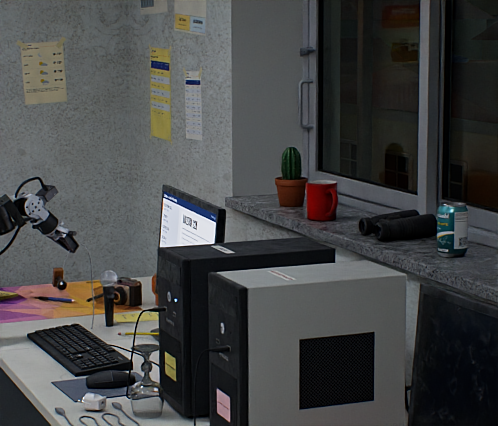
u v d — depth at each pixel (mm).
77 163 4728
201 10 4017
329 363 2606
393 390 2670
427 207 3297
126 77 4748
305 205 3693
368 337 2630
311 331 2582
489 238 3029
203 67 4036
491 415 2171
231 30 3806
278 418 2583
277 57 3871
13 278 4702
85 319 3819
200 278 2827
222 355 2619
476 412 2209
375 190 3538
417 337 2369
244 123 3862
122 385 3108
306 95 3893
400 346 2661
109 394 3054
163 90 4395
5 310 3933
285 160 3653
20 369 3284
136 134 4702
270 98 3881
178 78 4252
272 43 3858
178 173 4312
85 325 3745
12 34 4577
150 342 3548
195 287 2826
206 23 3988
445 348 2292
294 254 2900
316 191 3396
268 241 3029
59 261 4755
